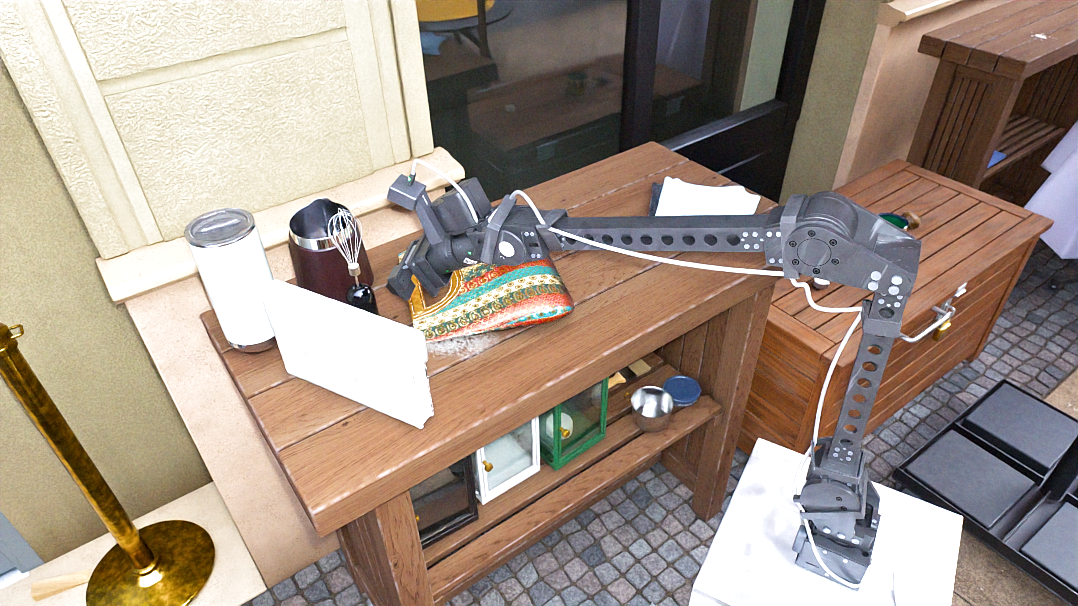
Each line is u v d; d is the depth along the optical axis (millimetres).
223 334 1198
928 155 2509
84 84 1055
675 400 1657
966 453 1909
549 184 1575
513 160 3103
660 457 1999
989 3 2560
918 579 1018
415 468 994
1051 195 2469
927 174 2293
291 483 982
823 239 734
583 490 1493
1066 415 2013
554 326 1193
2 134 1355
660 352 1838
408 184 1002
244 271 1054
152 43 1077
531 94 3675
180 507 2019
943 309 1893
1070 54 2221
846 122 2503
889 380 1951
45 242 1495
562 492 1491
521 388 1081
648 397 1664
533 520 1439
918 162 2530
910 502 1120
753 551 1059
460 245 1017
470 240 977
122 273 1185
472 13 3350
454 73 3455
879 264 721
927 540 1066
